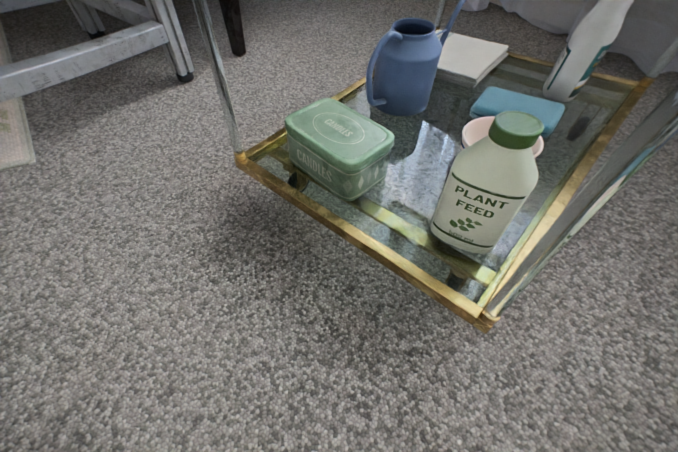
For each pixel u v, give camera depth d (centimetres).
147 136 78.7
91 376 46.3
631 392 45.7
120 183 69.0
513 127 34.0
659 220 63.4
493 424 42.8
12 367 47.4
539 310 52.1
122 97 88.6
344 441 41.4
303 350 47.9
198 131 80.3
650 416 44.3
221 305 52.2
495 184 37.2
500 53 77.4
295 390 44.7
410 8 127.3
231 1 93.5
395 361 47.0
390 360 47.1
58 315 51.6
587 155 58.5
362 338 49.0
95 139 77.7
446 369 46.5
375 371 46.2
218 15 122.3
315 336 49.1
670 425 43.9
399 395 44.5
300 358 47.2
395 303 52.4
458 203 41.5
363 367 46.5
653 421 44.0
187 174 70.9
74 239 60.2
